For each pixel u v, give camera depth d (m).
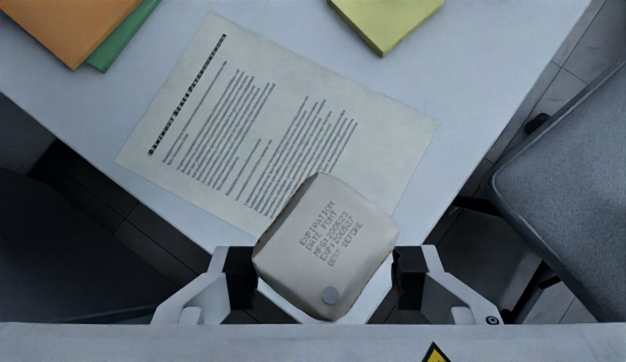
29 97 0.421
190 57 0.425
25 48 0.431
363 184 0.398
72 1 0.422
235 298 0.161
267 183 0.400
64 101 0.420
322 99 0.415
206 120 0.413
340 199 0.151
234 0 0.436
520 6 0.429
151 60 0.426
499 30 0.425
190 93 0.418
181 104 0.416
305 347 0.115
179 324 0.133
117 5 0.420
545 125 0.707
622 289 0.643
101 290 0.725
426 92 0.414
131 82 0.422
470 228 1.126
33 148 1.044
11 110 0.919
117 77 0.423
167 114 0.415
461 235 1.123
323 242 0.149
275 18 0.432
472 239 1.120
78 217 1.067
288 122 0.411
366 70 0.420
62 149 1.126
